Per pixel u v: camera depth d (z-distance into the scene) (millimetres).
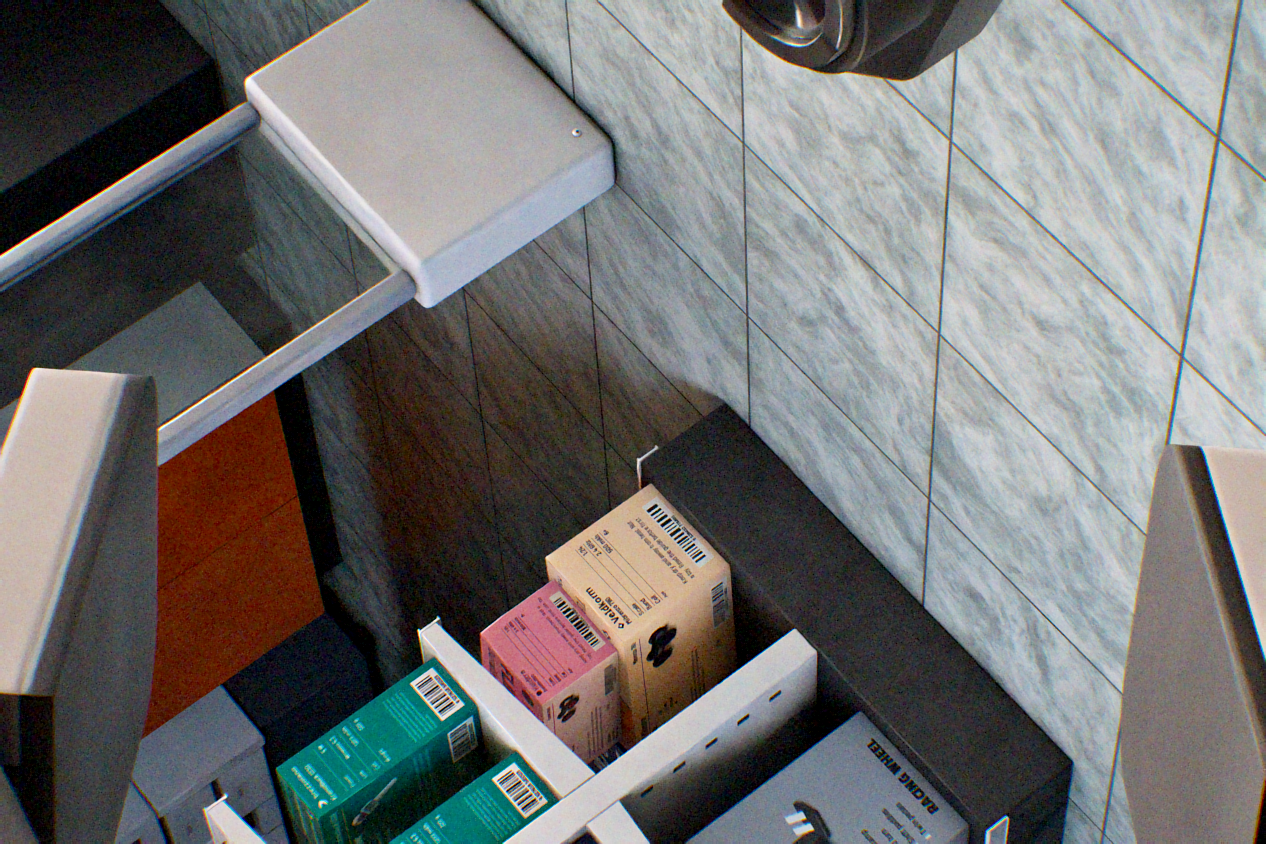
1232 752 172
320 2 4775
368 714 4123
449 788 4219
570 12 4030
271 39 5059
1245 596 178
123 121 5316
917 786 4052
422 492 5774
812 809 4043
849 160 3614
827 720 4238
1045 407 3553
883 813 4035
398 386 5533
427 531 5889
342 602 6726
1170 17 2914
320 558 6469
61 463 182
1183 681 186
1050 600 3822
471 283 4917
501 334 4934
